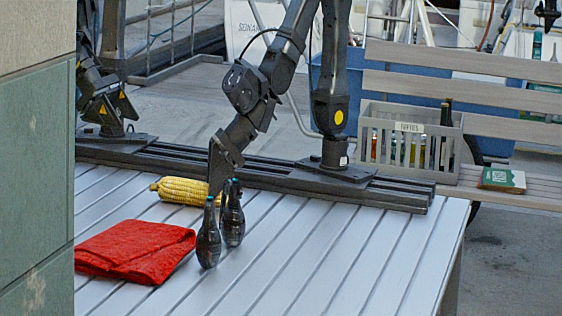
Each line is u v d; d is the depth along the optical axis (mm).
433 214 2337
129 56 8147
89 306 1724
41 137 1383
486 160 4829
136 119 2352
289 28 2278
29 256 1376
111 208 2227
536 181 4028
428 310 1806
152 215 2203
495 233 5090
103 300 1766
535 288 4402
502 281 4464
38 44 1351
